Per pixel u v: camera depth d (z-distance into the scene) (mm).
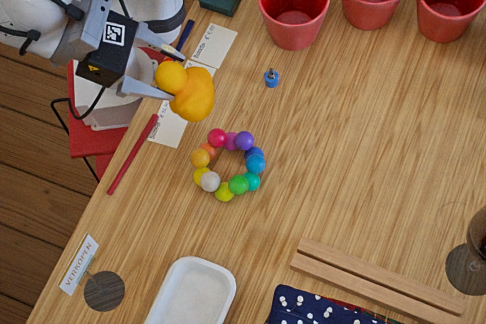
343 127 1171
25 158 2020
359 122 1173
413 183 1128
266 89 1204
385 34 1233
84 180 1986
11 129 2057
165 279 1058
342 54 1222
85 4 829
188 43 1245
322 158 1152
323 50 1227
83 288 1090
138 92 919
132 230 1121
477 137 1153
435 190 1122
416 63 1209
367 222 1108
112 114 1316
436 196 1118
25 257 1910
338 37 1235
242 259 1095
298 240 1102
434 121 1167
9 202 1972
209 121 1186
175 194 1140
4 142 2042
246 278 1084
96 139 1351
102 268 1100
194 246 1106
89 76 913
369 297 1042
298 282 1078
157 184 1148
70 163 2008
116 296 1078
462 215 1105
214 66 1225
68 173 1997
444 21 1139
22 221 1949
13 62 2142
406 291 1041
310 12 1238
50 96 2092
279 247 1099
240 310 1066
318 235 1104
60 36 858
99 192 1148
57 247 1917
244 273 1087
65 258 1109
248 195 1134
